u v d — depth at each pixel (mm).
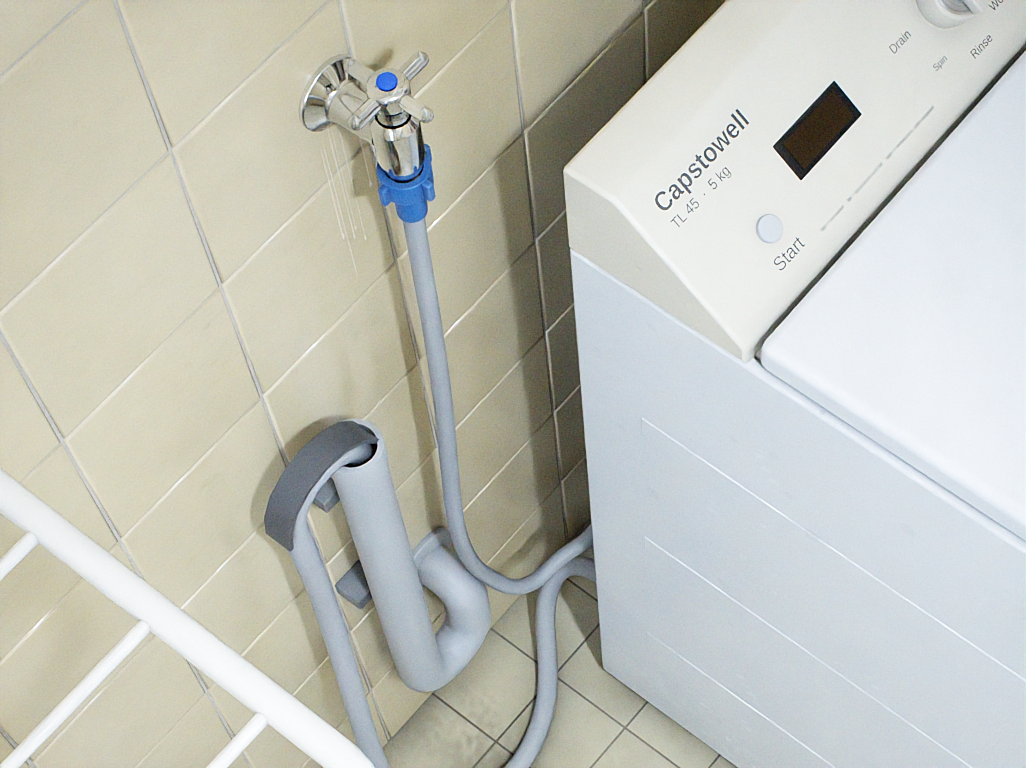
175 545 1559
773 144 1419
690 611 1892
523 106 1589
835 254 1441
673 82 1405
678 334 1459
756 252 1413
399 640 1892
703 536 1727
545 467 2111
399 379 1703
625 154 1383
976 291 1404
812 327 1398
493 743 2227
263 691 871
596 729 2228
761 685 1919
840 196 1441
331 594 1695
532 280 1800
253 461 1580
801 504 1543
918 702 1692
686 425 1573
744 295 1410
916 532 1449
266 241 1404
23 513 910
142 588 893
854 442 1405
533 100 1595
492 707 2243
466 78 1489
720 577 1774
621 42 1659
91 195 1210
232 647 1754
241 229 1365
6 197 1147
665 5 1684
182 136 1248
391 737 2229
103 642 1559
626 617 2031
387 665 2085
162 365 1388
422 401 1767
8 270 1189
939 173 1443
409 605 1826
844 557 1563
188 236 1319
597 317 1529
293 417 1589
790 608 1721
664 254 1385
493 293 1750
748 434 1510
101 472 1408
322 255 1474
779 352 1392
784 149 1421
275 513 1555
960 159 1447
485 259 1697
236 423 1524
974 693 1600
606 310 1509
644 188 1378
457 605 1971
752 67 1412
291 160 1364
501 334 1816
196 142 1264
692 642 1956
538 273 1807
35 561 1407
